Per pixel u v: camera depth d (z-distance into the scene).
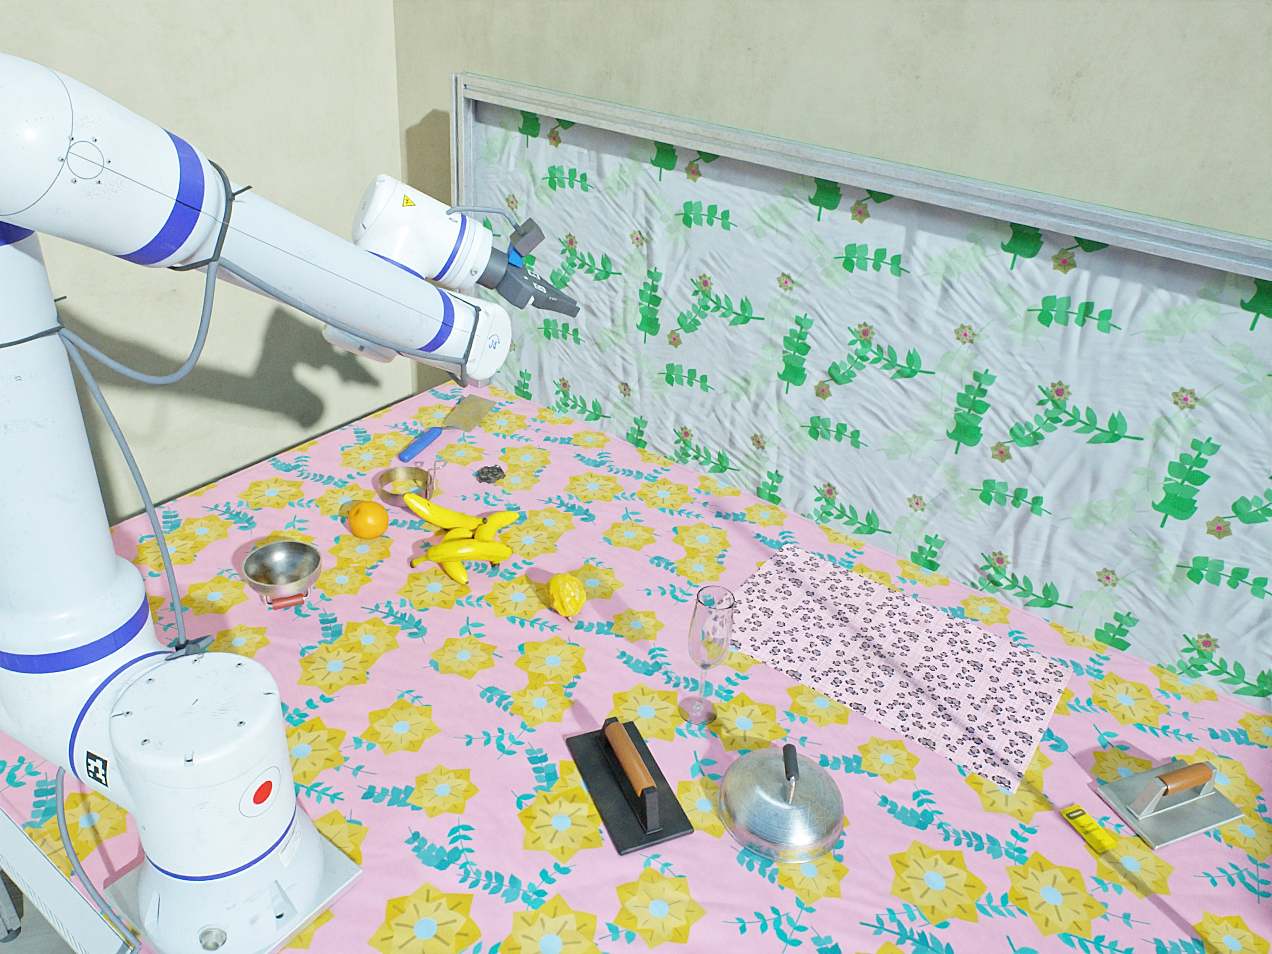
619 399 2.038
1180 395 1.376
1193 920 1.150
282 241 0.868
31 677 0.940
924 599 1.663
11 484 0.851
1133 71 1.318
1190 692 1.504
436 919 1.080
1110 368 1.419
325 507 1.773
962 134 1.485
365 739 1.299
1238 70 1.247
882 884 1.161
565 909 1.102
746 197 1.670
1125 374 1.409
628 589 1.627
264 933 1.011
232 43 1.838
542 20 1.877
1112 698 1.479
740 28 1.637
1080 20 1.332
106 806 1.177
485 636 1.497
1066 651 1.569
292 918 1.036
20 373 0.814
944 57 1.458
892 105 1.532
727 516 1.846
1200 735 1.423
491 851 1.162
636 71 1.793
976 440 1.589
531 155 1.923
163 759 0.876
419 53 2.107
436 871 1.132
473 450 1.994
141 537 1.653
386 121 2.201
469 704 1.369
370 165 2.210
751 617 1.584
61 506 0.888
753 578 1.677
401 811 1.202
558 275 2.005
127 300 1.857
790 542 1.785
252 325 2.110
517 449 2.011
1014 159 1.453
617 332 1.969
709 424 1.917
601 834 1.194
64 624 0.932
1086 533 1.538
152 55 1.726
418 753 1.285
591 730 1.343
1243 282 1.275
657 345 1.919
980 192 1.395
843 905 1.133
